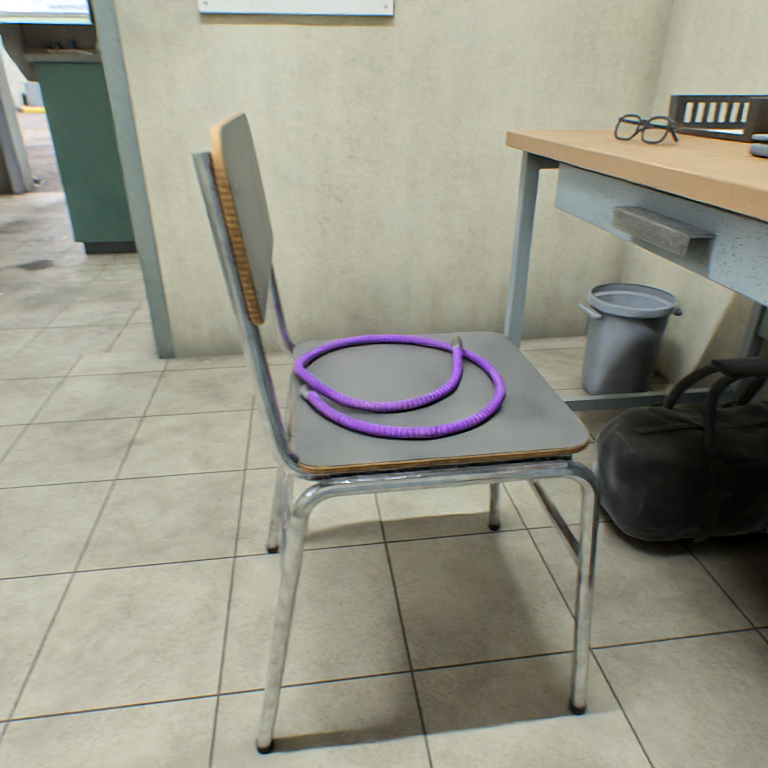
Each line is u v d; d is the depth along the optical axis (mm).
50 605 1063
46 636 1004
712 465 1092
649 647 987
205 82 1667
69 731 857
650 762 820
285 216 1861
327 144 1784
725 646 989
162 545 1202
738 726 866
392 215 1906
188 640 997
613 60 1790
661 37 1779
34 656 969
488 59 1741
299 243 1905
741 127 1163
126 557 1171
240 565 1153
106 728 861
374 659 965
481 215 1946
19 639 998
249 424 1629
